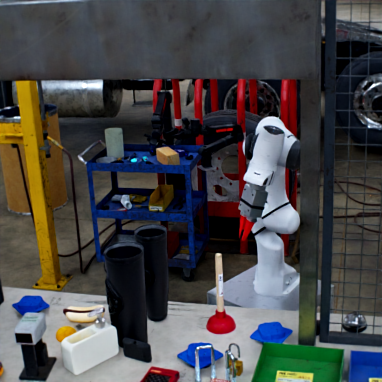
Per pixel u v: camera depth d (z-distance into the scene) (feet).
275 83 22.601
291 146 7.205
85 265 16.823
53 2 5.882
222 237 17.944
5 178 20.204
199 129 14.577
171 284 15.676
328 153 6.443
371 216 18.774
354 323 7.305
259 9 5.481
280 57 5.578
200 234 16.757
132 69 5.927
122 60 5.920
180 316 7.867
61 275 16.281
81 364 6.838
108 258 6.872
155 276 7.543
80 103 24.933
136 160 15.558
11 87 26.057
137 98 34.491
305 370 6.719
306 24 5.432
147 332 7.575
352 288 15.026
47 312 8.091
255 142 7.176
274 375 6.673
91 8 5.819
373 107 22.484
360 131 23.460
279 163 7.285
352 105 23.336
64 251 17.654
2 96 25.862
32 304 7.962
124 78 5.977
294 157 7.185
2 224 19.597
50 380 6.790
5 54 6.170
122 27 5.814
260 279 9.415
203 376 6.746
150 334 7.533
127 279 6.913
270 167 7.004
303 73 5.579
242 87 15.719
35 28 6.009
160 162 15.435
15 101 25.531
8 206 20.664
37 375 6.765
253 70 5.672
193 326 7.647
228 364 6.487
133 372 6.867
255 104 17.522
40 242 15.528
